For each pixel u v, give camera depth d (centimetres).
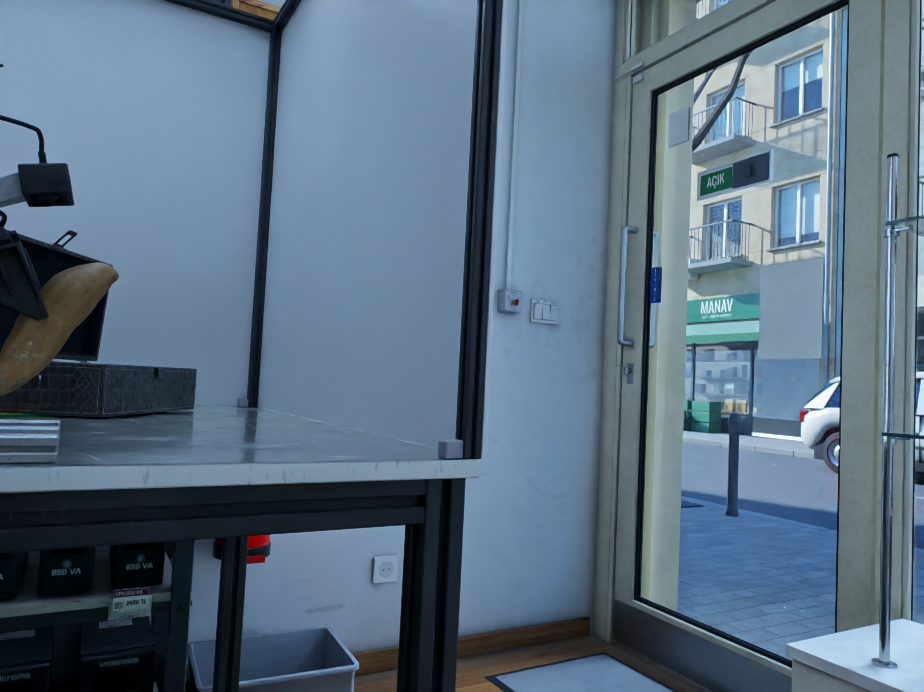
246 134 148.8
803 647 137.8
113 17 136.0
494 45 69.0
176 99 141.7
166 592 146.5
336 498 60.7
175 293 140.9
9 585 135.4
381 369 90.2
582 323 256.5
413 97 87.2
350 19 110.9
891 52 171.6
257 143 150.0
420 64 86.0
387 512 63.1
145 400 105.3
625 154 257.1
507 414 239.5
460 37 77.1
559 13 254.3
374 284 94.3
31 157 128.5
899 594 161.3
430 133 82.1
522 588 241.0
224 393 145.4
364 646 212.2
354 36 108.6
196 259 143.1
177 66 141.9
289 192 136.3
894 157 135.2
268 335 143.1
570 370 253.3
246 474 55.8
